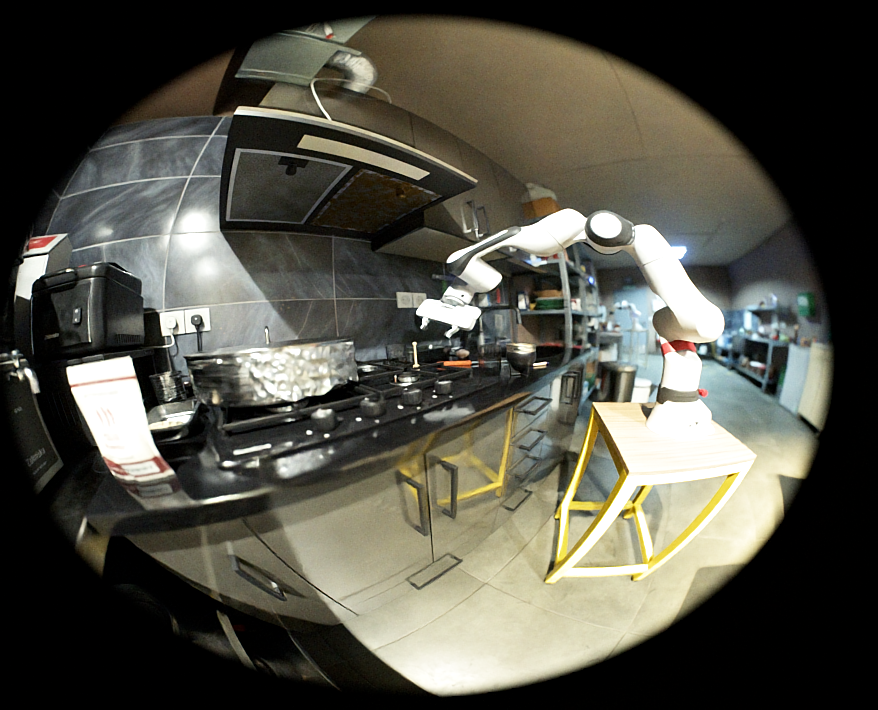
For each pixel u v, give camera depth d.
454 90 0.558
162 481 0.142
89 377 0.104
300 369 0.363
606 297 5.216
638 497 0.567
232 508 0.153
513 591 0.395
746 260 1.330
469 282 0.682
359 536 0.293
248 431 0.306
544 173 1.483
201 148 0.337
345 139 0.270
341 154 0.319
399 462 0.292
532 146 1.093
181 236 0.446
